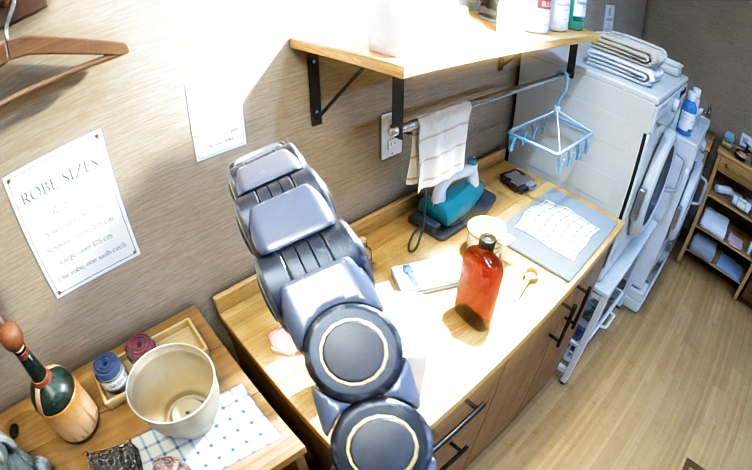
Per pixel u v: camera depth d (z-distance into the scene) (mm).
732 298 2031
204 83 681
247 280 943
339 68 869
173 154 705
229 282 932
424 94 1085
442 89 1123
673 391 1598
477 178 1192
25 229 539
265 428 654
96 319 717
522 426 1566
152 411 621
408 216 1210
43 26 423
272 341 866
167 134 678
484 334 883
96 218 641
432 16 606
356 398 227
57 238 594
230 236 880
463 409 898
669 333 1879
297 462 670
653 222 1716
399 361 235
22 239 541
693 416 1468
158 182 707
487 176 1387
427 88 1082
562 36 862
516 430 1553
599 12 1593
